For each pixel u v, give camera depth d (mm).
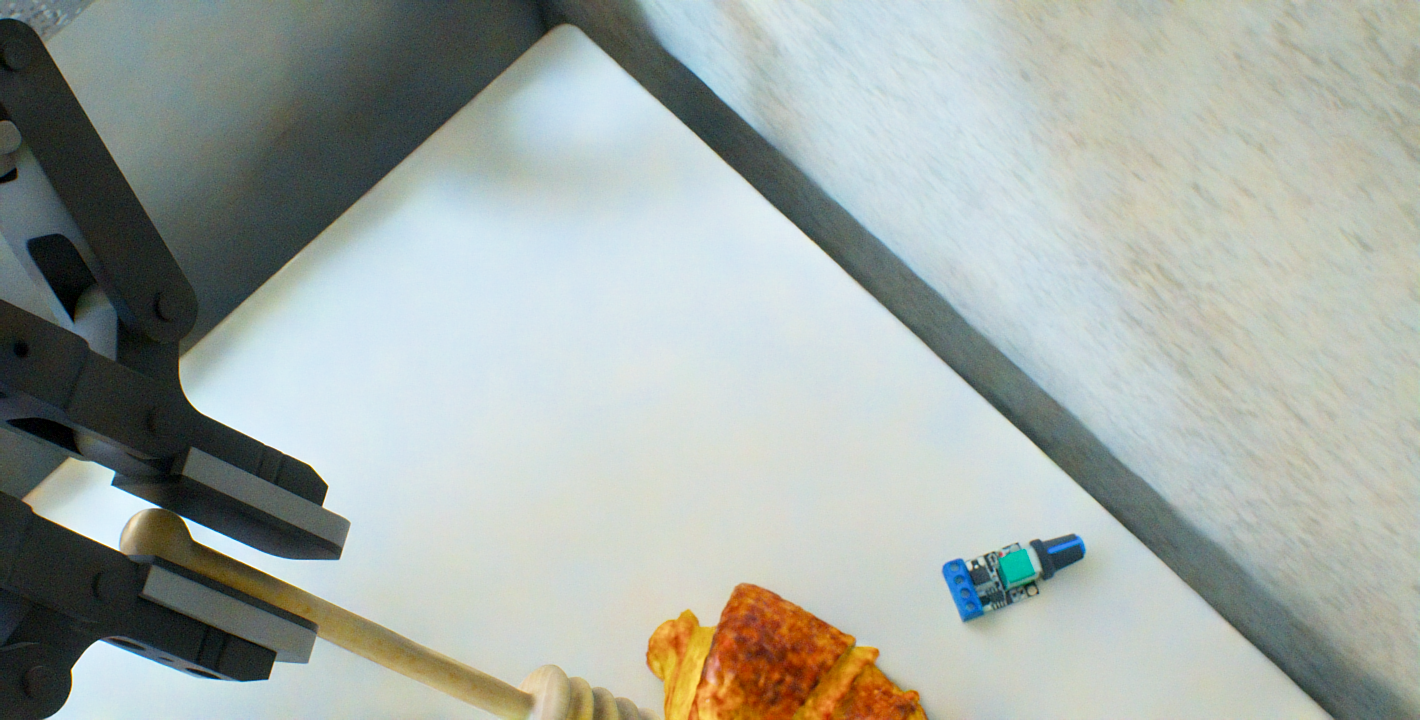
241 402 823
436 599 791
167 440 360
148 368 364
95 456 367
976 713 760
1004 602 769
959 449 793
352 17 877
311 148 925
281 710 782
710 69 859
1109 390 765
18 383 336
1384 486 634
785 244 826
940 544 781
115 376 353
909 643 770
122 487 376
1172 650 761
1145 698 756
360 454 812
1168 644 762
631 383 812
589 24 951
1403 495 628
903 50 683
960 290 815
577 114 852
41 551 342
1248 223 578
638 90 853
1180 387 708
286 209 946
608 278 827
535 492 801
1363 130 495
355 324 830
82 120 352
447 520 800
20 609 347
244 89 856
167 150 846
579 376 815
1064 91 610
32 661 340
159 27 787
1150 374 721
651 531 792
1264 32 498
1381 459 622
